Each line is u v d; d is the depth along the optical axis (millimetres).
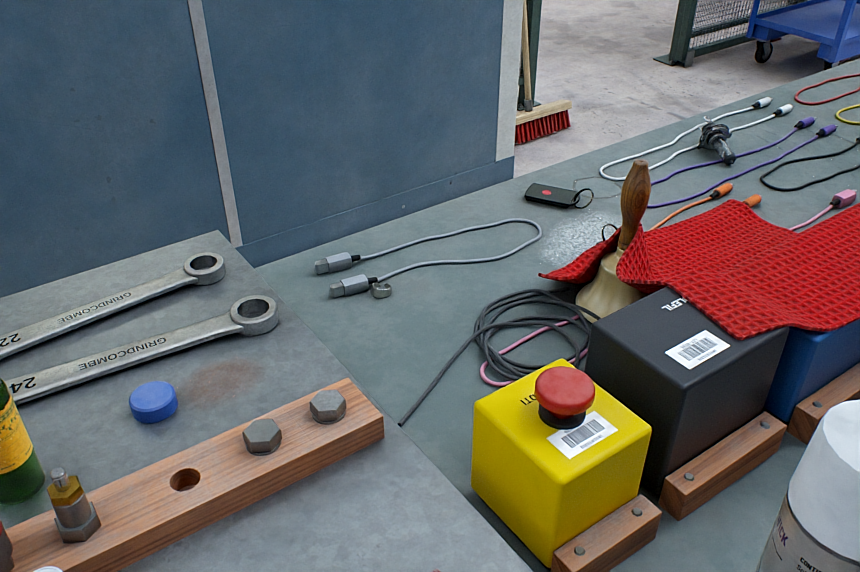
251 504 506
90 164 1838
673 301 595
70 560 447
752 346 551
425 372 702
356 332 750
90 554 450
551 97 3369
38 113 1718
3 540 429
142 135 1878
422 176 2468
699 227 898
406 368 707
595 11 4443
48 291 704
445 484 520
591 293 763
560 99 3350
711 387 538
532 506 513
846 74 1329
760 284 643
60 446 548
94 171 1851
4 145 1708
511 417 521
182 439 554
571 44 3959
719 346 550
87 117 1783
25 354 631
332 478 524
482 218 929
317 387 598
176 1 1775
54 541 457
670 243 869
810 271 658
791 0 4065
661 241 873
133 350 619
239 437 525
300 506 505
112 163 1868
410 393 680
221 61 1904
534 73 3195
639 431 511
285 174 2167
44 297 696
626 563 539
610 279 740
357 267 843
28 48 1645
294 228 2271
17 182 1761
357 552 476
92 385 601
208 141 1985
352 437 534
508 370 704
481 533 488
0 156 1714
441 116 2395
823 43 3369
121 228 1960
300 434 528
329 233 2355
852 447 359
